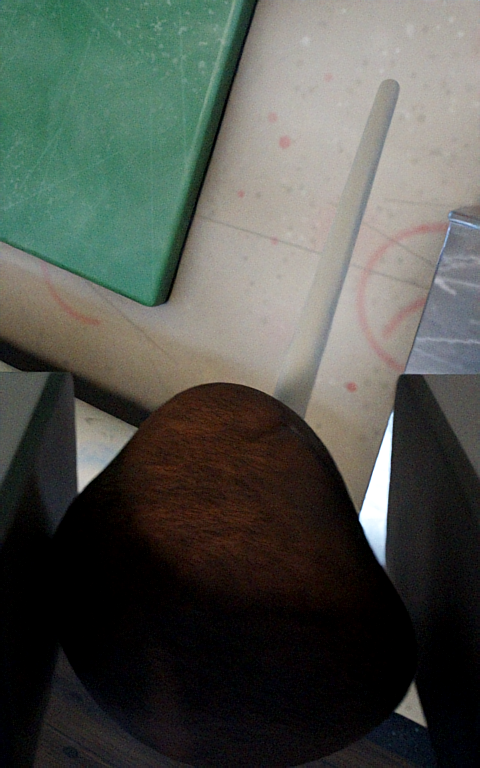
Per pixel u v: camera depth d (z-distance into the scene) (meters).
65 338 0.348
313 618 0.073
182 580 0.077
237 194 0.305
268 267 0.304
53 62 0.319
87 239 0.324
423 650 0.084
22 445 0.082
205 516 0.078
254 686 0.076
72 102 0.318
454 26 0.263
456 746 0.072
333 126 0.285
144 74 0.303
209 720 0.080
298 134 0.291
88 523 0.083
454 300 0.261
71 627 0.084
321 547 0.076
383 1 0.272
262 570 0.074
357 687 0.075
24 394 0.093
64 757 1.569
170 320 0.325
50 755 1.584
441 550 0.078
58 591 0.085
